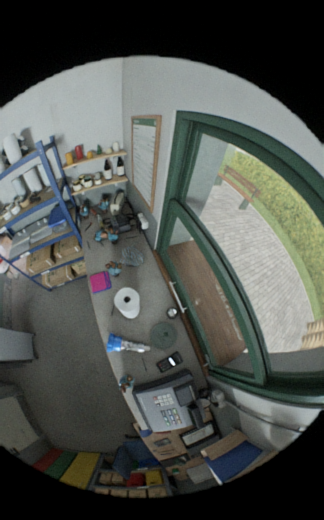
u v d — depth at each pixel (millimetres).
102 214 1356
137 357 816
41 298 1849
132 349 783
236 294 434
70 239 1516
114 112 526
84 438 880
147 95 230
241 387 393
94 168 1026
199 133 290
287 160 81
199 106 143
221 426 543
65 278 1792
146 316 937
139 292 1008
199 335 804
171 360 780
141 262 1108
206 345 750
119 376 752
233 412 415
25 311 1727
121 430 1058
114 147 829
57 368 1421
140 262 1105
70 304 1845
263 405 215
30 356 1295
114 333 879
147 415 533
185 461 358
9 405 581
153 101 248
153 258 1133
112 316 928
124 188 1388
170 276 1035
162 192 643
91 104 374
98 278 1034
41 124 340
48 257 1366
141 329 898
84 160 786
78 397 1263
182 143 364
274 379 250
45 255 1377
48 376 1337
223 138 219
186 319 911
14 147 284
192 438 565
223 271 472
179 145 372
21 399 917
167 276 1045
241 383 396
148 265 1104
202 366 775
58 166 816
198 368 780
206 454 224
